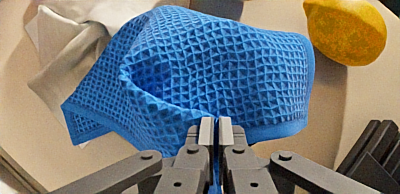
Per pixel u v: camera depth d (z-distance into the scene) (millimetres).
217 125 138
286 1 282
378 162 235
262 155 270
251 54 162
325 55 253
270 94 161
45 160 270
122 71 158
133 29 230
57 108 271
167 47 163
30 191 294
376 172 222
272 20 280
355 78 276
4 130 272
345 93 274
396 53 278
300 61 177
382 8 282
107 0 269
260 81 161
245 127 161
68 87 273
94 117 258
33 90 255
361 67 276
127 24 233
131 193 267
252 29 167
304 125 191
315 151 270
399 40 279
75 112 257
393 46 278
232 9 281
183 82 162
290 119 166
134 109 157
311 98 274
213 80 163
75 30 253
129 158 96
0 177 271
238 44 163
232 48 163
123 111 247
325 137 271
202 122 134
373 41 212
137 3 266
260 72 161
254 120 161
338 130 271
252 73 161
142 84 165
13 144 271
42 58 271
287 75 165
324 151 270
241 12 281
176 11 194
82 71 275
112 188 79
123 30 234
